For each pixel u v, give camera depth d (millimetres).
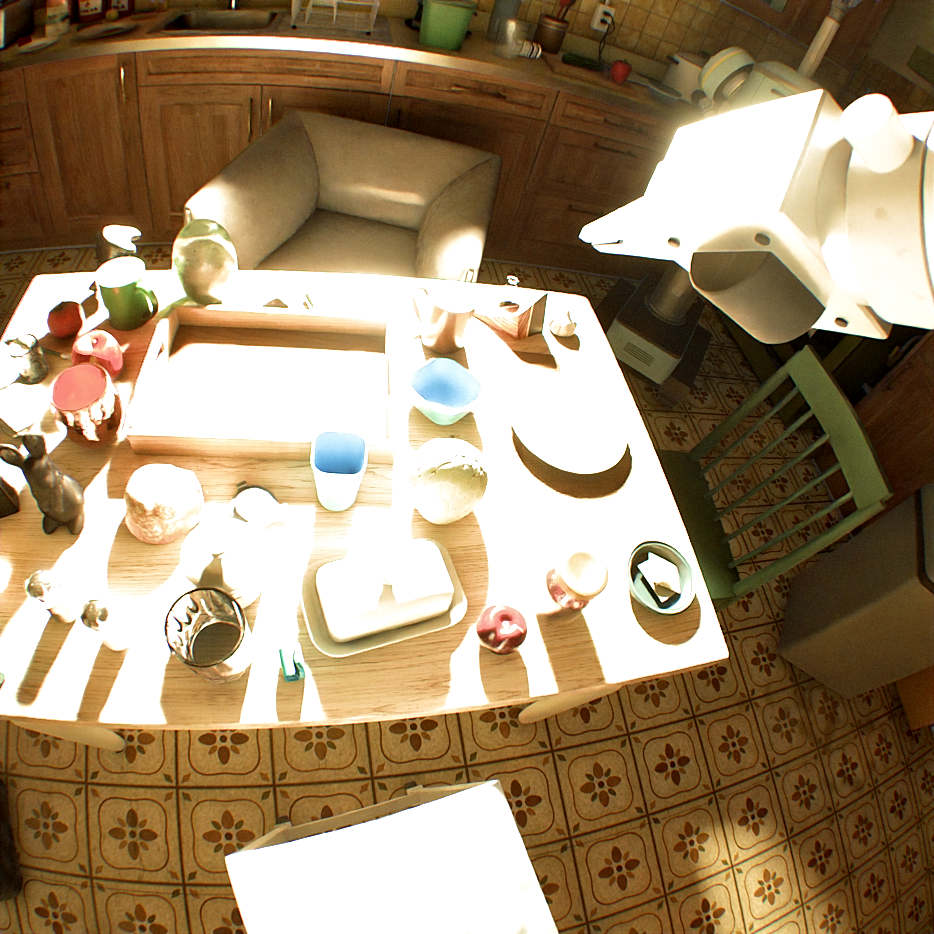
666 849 1154
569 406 873
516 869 514
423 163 1446
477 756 1212
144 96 1406
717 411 2192
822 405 969
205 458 669
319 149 1423
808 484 982
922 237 114
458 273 1129
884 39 1795
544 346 959
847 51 1716
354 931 432
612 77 1747
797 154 144
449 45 1543
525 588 678
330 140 1414
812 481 974
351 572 571
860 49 1690
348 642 578
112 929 751
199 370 736
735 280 186
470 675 597
